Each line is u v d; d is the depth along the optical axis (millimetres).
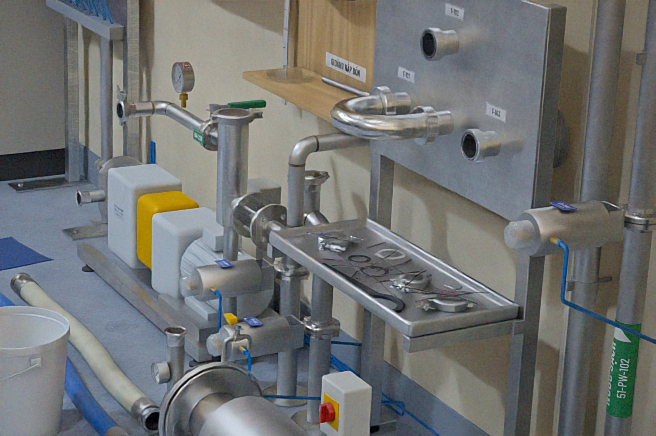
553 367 3379
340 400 3109
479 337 3182
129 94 5086
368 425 3146
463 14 3261
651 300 3072
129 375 4145
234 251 3996
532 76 3081
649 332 3089
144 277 4825
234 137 3881
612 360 3054
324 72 4067
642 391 3129
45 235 5148
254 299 4192
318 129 4165
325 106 3779
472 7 3231
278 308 4488
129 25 4995
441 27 3339
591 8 3125
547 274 3358
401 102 3470
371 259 3483
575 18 3173
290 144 4314
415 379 3885
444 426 3784
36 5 5533
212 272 3818
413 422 3909
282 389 4030
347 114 3313
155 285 4493
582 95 3183
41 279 4774
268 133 4422
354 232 3650
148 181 4634
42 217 5317
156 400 4009
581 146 3204
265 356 4297
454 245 3660
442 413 3785
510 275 3478
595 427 3276
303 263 3451
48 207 5418
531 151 3113
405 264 3461
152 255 4486
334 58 4012
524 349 3238
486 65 3212
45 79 5630
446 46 3274
